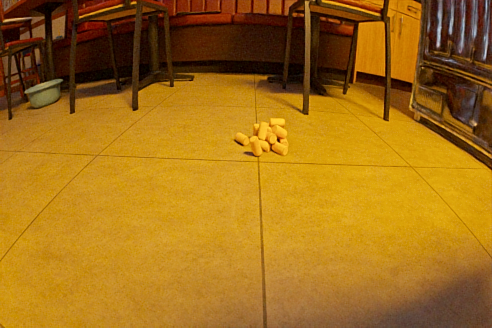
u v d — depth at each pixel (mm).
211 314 224
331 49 1759
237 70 1888
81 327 173
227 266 285
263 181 467
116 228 320
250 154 569
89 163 491
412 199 414
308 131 729
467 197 408
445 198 411
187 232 333
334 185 461
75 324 173
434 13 747
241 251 309
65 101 1152
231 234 336
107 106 970
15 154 504
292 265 289
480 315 165
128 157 529
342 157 576
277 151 573
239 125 748
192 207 385
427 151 650
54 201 349
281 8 1949
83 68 1769
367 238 327
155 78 1465
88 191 393
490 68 513
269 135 572
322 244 321
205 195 417
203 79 1565
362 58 1841
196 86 1331
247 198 416
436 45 781
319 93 1265
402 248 301
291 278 271
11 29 1109
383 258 289
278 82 1541
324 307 232
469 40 586
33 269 211
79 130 692
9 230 251
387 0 751
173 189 427
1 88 1142
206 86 1330
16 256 215
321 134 713
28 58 2074
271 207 396
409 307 213
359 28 1735
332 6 795
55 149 550
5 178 382
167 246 305
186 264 281
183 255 294
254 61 1858
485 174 514
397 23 1686
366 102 1221
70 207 343
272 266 288
